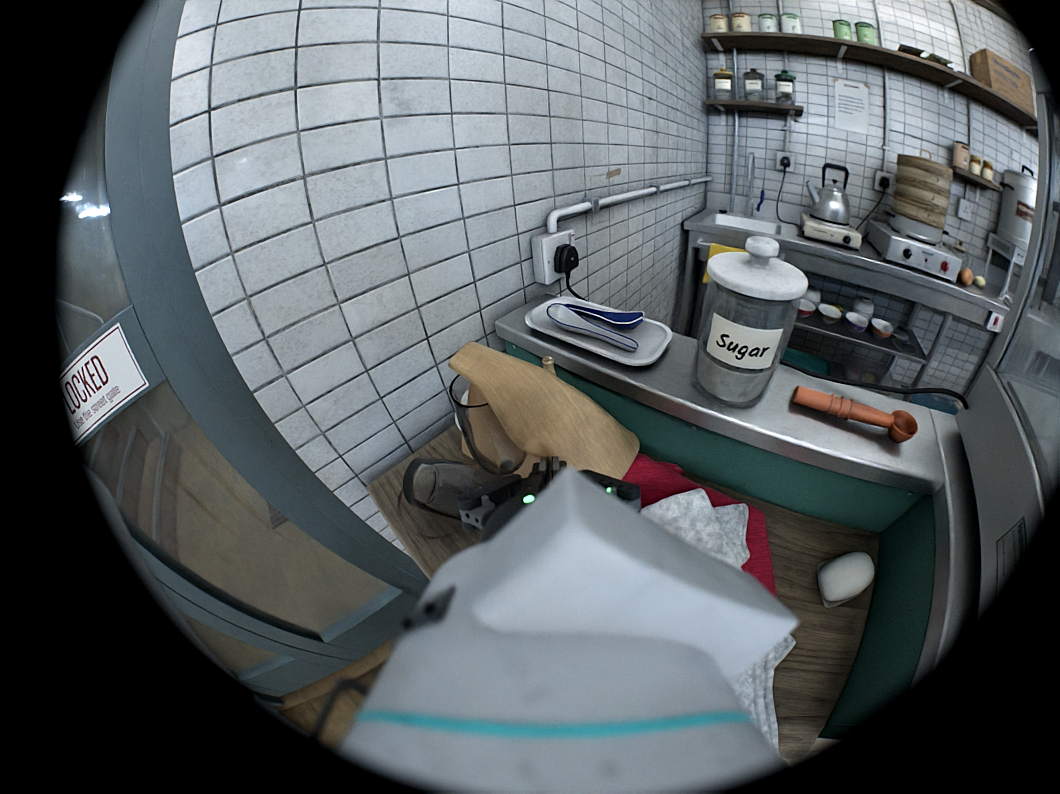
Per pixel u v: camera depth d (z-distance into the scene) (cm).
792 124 102.7
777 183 119.1
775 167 116.7
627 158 72.7
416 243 35.6
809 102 93.2
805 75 88.3
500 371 23.4
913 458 15.5
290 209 21.8
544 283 54.5
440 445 40.8
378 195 29.8
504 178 44.4
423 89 29.6
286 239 22.1
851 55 66.1
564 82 48.3
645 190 79.9
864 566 13.3
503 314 51.5
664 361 36.8
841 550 18.6
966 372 67.2
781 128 107.1
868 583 11.6
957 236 62.7
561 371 44.1
